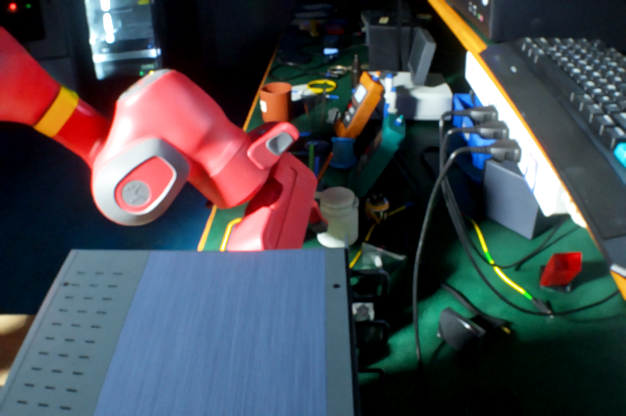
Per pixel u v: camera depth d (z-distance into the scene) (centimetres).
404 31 145.6
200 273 40.6
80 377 31.3
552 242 90.9
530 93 47.1
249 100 340.1
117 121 57.5
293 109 145.4
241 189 62.1
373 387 50.2
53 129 62.6
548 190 41.9
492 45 61.3
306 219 70.7
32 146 299.0
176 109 57.0
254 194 64.2
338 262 41.3
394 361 70.2
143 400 30.0
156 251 43.1
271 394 30.6
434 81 138.7
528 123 42.7
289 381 31.5
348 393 30.5
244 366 32.6
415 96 131.1
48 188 253.6
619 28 62.7
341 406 29.7
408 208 102.2
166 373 32.0
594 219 29.9
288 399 30.3
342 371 32.0
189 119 57.7
